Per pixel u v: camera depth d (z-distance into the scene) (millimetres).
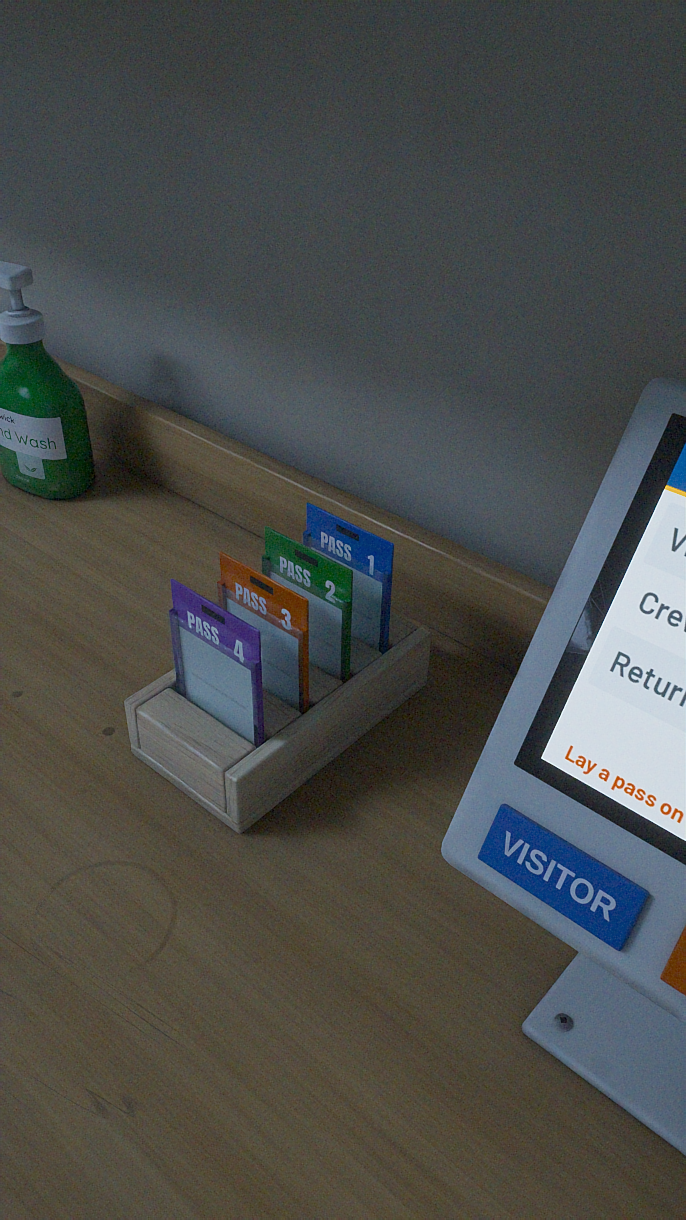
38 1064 410
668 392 384
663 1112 393
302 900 475
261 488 695
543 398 544
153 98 640
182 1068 410
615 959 384
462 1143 388
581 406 530
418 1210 369
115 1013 428
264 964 448
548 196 490
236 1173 378
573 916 391
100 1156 382
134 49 632
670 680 376
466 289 546
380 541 530
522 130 484
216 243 661
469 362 566
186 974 444
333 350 633
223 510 738
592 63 448
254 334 676
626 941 382
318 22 533
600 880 385
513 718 412
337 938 459
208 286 685
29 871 486
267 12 552
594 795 391
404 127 527
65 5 656
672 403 382
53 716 572
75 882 482
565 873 393
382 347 605
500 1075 410
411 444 624
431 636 636
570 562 403
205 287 688
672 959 369
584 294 500
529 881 401
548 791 402
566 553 581
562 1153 386
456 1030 425
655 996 376
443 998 436
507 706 415
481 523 615
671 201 452
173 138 644
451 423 595
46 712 575
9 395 717
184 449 736
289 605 496
